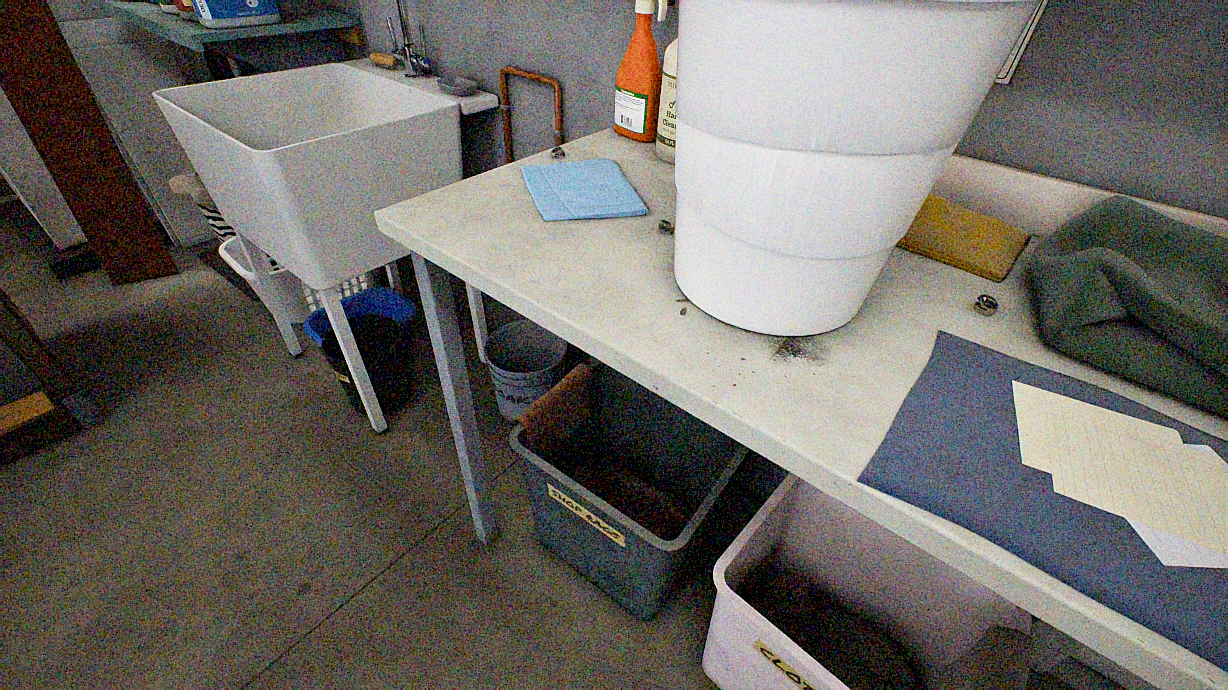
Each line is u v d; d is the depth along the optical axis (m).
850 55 0.356
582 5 1.066
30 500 1.349
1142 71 0.624
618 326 0.554
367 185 1.181
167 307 1.989
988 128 0.743
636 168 0.894
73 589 1.184
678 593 1.231
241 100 1.392
